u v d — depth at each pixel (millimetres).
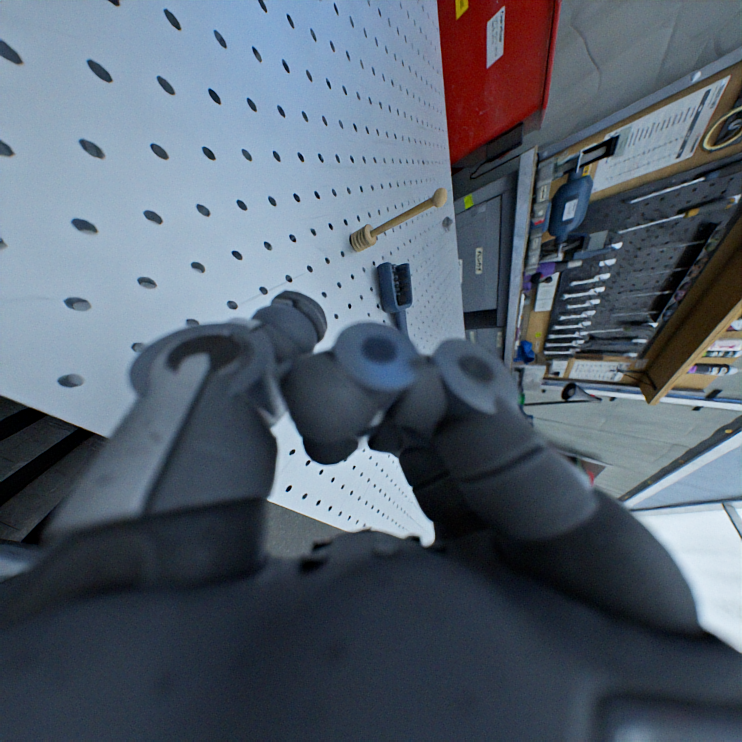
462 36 488
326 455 54
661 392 1064
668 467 1617
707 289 859
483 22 462
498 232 645
